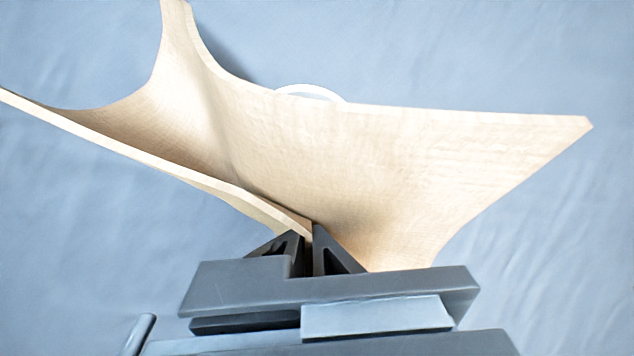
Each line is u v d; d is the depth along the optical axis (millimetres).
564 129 58
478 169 75
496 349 52
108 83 223
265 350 54
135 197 230
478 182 81
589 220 263
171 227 234
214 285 69
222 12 226
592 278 267
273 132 81
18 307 229
